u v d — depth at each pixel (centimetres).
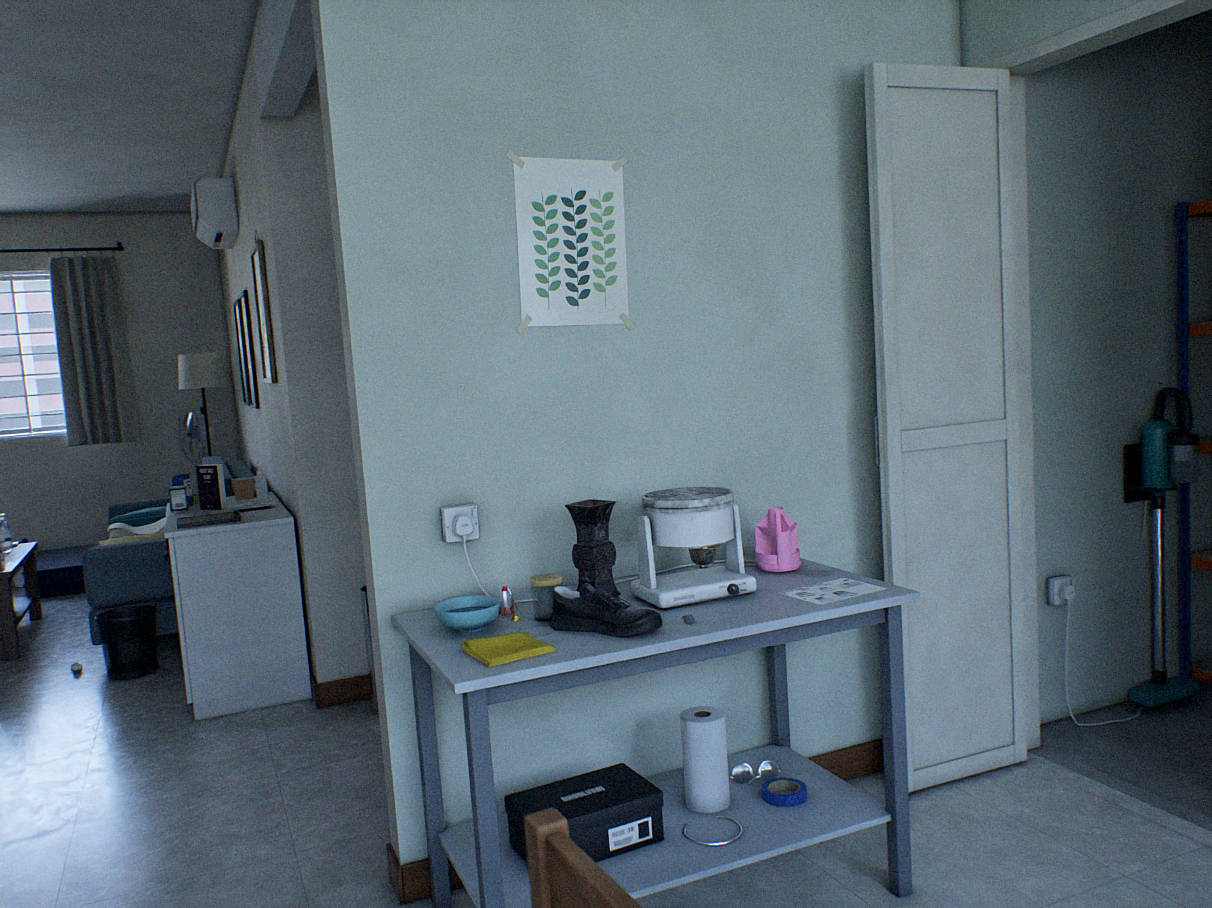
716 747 241.5
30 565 579.6
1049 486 325.7
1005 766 302.1
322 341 387.9
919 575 284.2
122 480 742.9
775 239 278.1
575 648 202.6
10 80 404.6
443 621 218.5
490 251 246.1
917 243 275.8
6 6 326.8
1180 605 348.5
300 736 367.3
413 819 248.4
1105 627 340.5
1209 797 274.2
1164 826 260.4
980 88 279.0
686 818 240.6
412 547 243.5
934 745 290.7
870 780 298.9
